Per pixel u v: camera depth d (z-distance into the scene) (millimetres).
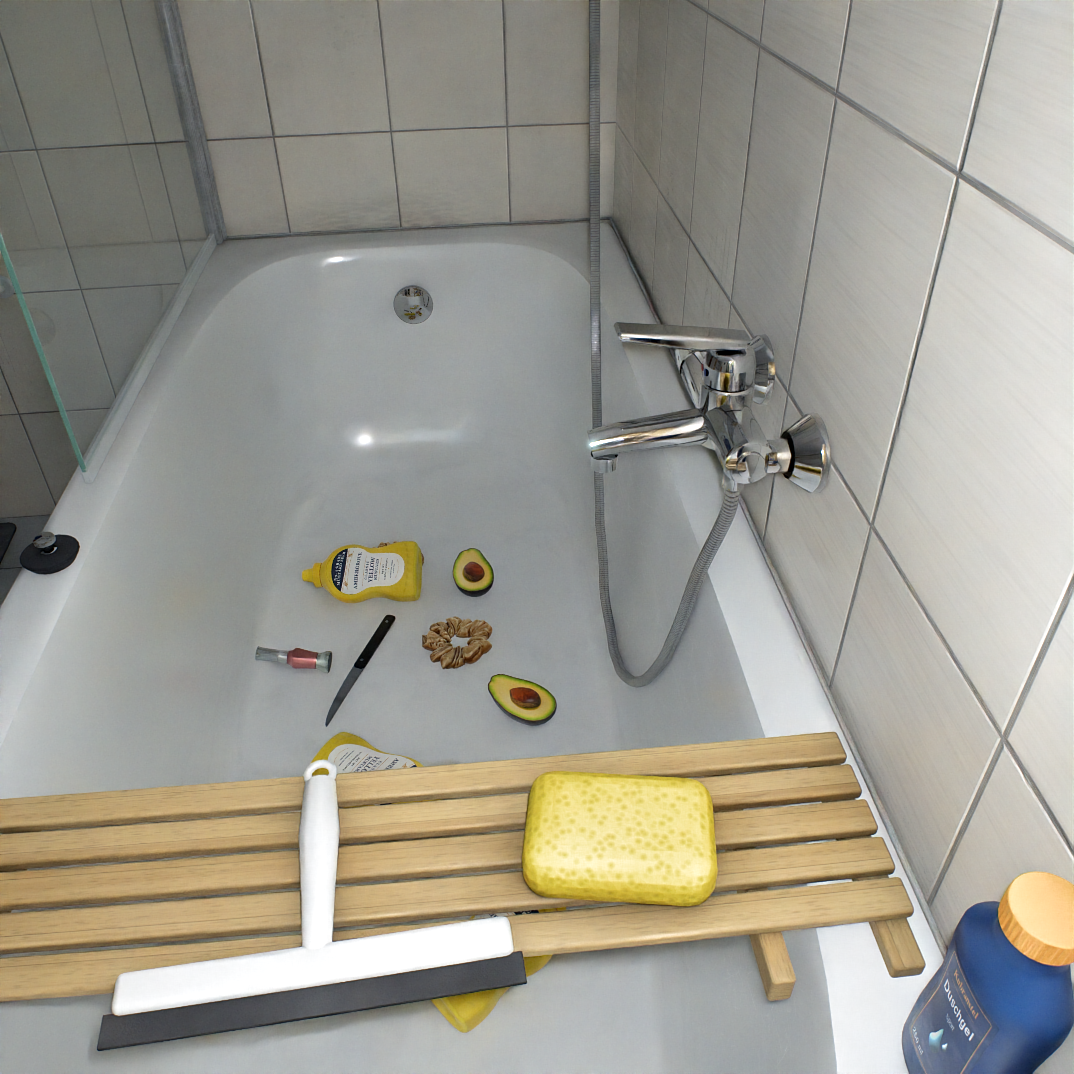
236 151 1571
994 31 472
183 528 1222
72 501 1008
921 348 577
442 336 1704
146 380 1230
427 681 1355
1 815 655
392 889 606
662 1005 956
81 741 876
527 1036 950
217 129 1547
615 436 816
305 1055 937
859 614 703
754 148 871
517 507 1686
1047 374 451
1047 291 446
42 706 813
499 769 683
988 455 509
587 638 1405
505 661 1385
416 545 1487
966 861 562
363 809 657
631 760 688
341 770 1162
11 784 747
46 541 903
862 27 623
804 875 610
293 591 1510
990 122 482
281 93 1523
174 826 647
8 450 1877
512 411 1750
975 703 541
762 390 865
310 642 1420
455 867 620
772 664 797
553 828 590
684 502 997
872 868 613
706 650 905
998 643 512
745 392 789
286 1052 939
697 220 1100
